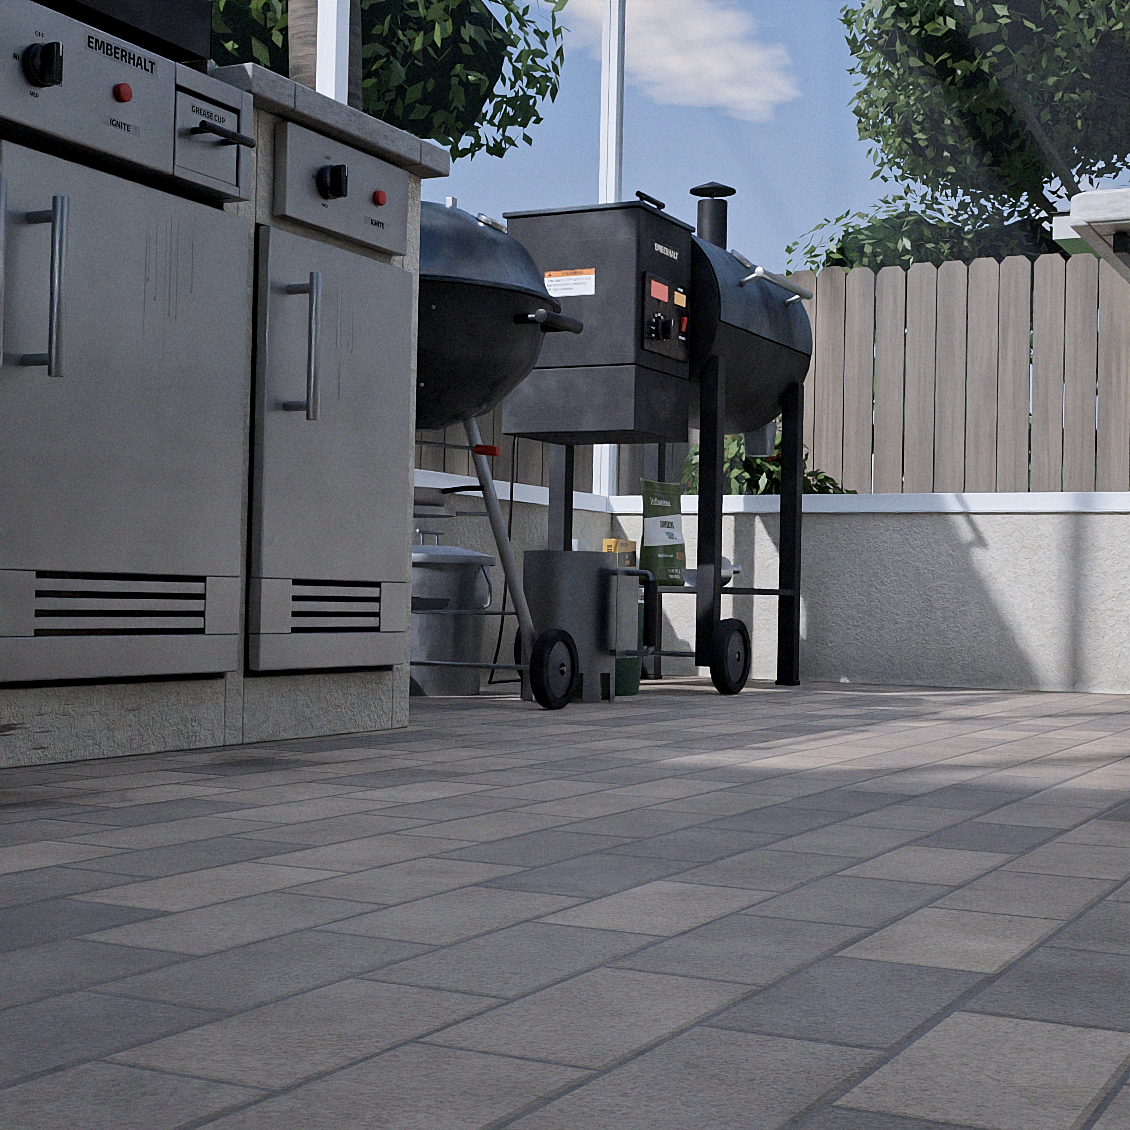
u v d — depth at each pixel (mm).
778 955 1042
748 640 4052
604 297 3779
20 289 1997
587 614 3524
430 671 3649
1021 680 4521
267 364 2405
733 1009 901
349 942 1054
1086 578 4455
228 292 2328
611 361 3767
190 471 2263
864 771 2206
